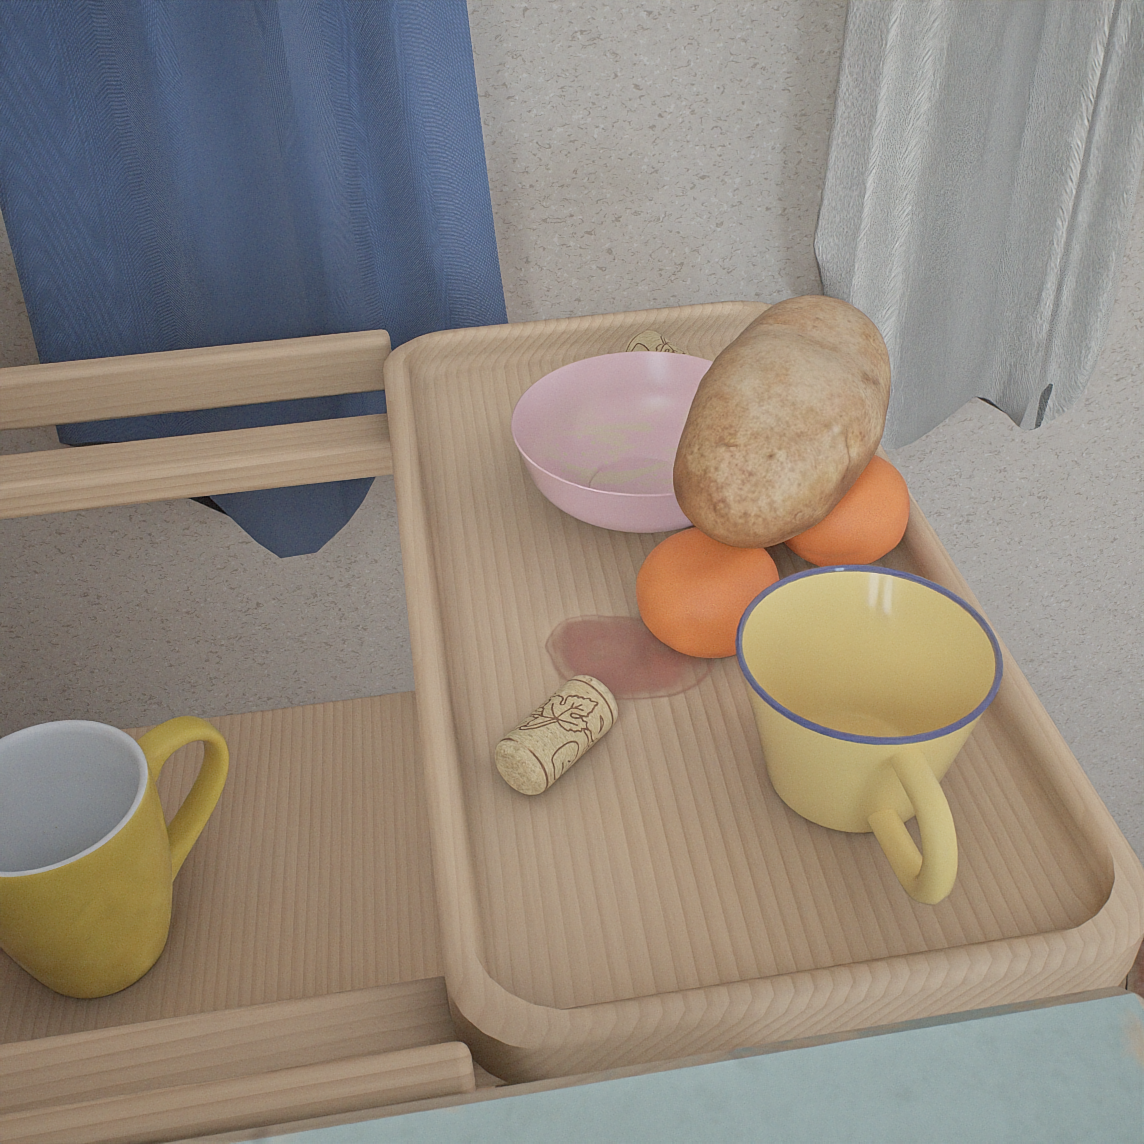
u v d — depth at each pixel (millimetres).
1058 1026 237
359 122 648
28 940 558
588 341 670
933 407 798
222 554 868
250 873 663
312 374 662
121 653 904
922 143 703
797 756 403
